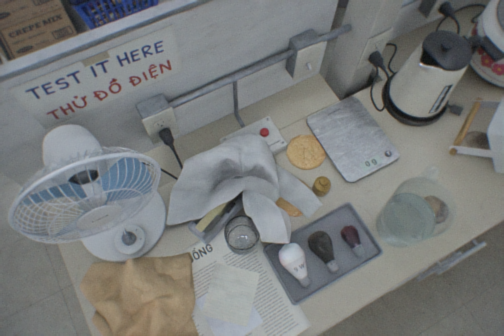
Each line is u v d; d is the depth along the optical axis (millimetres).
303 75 1058
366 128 1103
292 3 866
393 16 944
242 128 1081
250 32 877
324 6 933
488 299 1820
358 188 1053
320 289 926
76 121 836
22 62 660
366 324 1766
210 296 936
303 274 926
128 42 726
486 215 1032
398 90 1084
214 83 934
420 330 1761
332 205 1032
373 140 1089
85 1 1924
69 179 806
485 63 1134
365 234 999
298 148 1082
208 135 1103
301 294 939
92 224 739
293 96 1160
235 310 925
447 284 1841
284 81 1135
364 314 1782
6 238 1876
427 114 1093
